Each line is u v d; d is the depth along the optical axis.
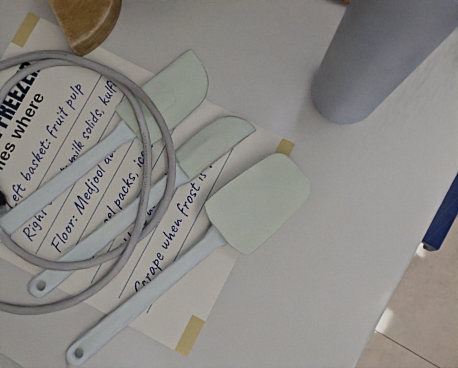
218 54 0.438
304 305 0.409
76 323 0.408
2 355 0.404
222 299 0.410
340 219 0.418
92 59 0.436
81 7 0.414
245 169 0.423
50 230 0.416
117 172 0.423
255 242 0.397
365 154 0.426
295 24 0.441
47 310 0.402
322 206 0.420
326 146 0.427
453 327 1.222
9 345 0.406
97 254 0.414
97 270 0.412
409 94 0.432
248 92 0.433
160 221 0.417
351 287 0.411
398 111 0.430
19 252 0.400
